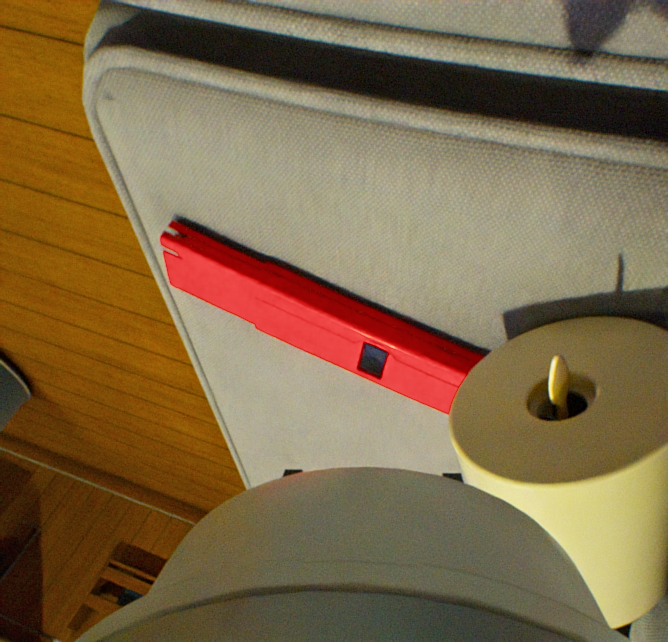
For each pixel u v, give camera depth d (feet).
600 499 0.582
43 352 5.108
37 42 2.490
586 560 0.685
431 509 0.258
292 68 0.628
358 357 0.831
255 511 0.273
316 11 0.555
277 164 0.682
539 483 0.581
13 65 2.643
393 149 0.620
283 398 1.113
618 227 0.585
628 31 0.470
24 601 6.922
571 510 0.600
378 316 0.795
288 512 0.260
